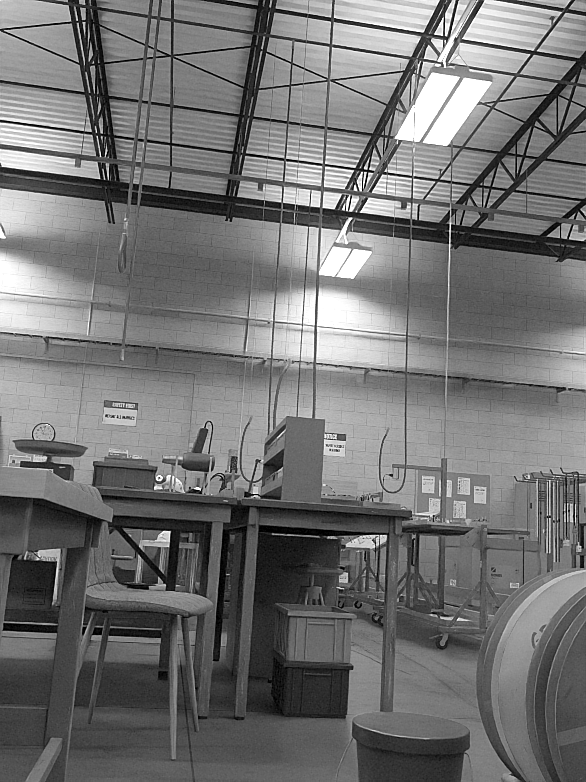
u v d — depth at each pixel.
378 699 3.734
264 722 3.088
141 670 4.130
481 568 6.111
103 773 2.287
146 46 4.725
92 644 5.006
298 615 3.280
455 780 1.765
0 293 11.510
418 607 7.193
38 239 11.821
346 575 11.105
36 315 11.607
